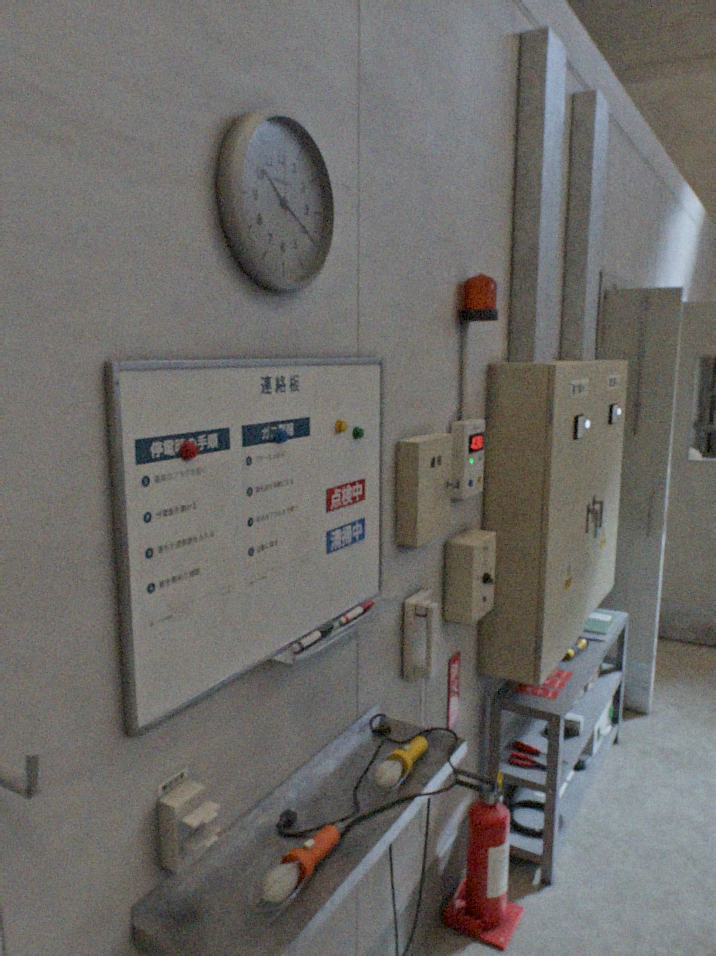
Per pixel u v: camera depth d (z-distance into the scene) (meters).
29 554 0.972
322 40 1.425
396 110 1.695
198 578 1.241
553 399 2.256
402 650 1.991
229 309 1.266
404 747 1.634
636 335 3.523
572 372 2.404
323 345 1.525
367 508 1.725
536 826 2.714
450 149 1.961
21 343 0.934
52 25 0.930
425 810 2.236
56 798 1.046
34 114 0.920
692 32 8.859
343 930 1.844
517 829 2.685
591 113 2.837
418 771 1.638
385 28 1.621
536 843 2.620
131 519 1.102
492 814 2.297
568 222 2.941
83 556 1.048
